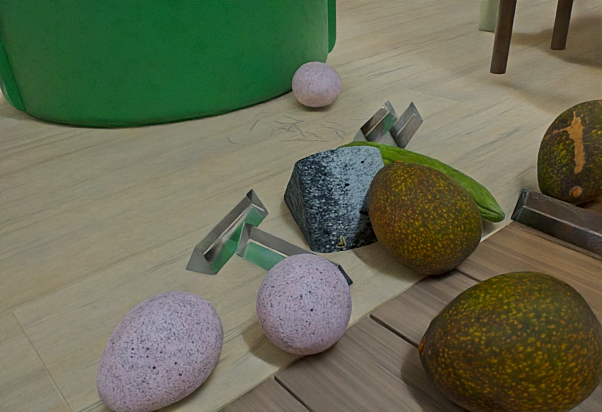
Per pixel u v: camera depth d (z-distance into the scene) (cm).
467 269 42.0
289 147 65.0
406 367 34.1
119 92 71.8
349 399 32.3
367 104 75.6
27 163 67.5
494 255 43.2
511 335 25.7
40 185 61.6
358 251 45.2
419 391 32.4
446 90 77.8
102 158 66.8
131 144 70.0
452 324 28.2
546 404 25.9
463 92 76.5
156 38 68.6
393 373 33.7
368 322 37.9
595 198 49.4
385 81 83.7
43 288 44.4
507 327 25.9
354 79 85.9
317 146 64.5
